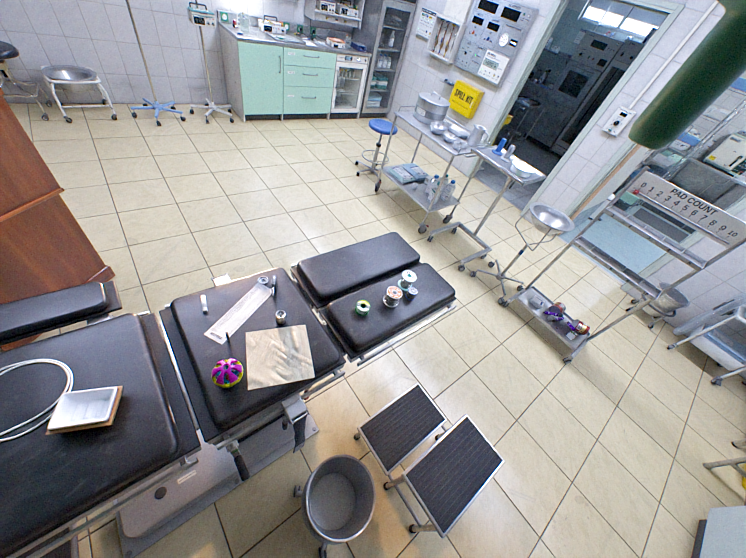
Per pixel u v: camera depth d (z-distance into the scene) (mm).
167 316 1002
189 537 1220
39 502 619
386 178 3680
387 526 1395
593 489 1732
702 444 2124
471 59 3648
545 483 1692
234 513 1300
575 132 6025
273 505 1349
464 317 2411
